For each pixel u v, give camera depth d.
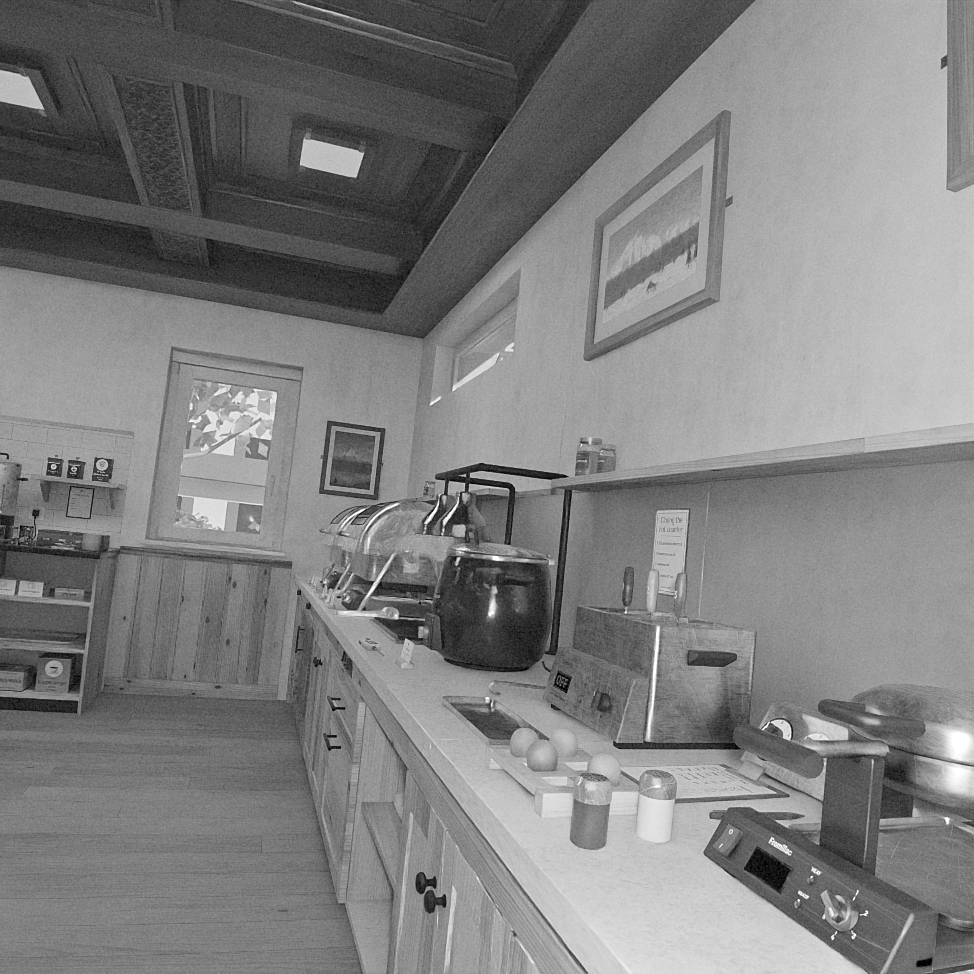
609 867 0.769
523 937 0.853
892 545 1.217
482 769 1.071
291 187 3.835
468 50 2.594
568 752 1.070
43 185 3.602
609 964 0.601
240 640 4.823
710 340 1.830
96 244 4.413
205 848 2.562
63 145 3.564
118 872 2.307
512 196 3.002
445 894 1.152
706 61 1.995
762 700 1.474
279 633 4.901
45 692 4.013
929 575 1.141
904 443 1.061
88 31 2.354
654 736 1.261
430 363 4.983
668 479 1.777
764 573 1.518
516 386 3.215
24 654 4.433
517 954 0.863
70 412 4.588
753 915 0.685
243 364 5.029
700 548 1.746
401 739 1.563
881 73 1.367
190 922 2.069
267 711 4.567
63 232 4.358
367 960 1.782
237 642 4.817
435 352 4.874
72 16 2.282
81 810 2.749
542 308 3.019
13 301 4.513
